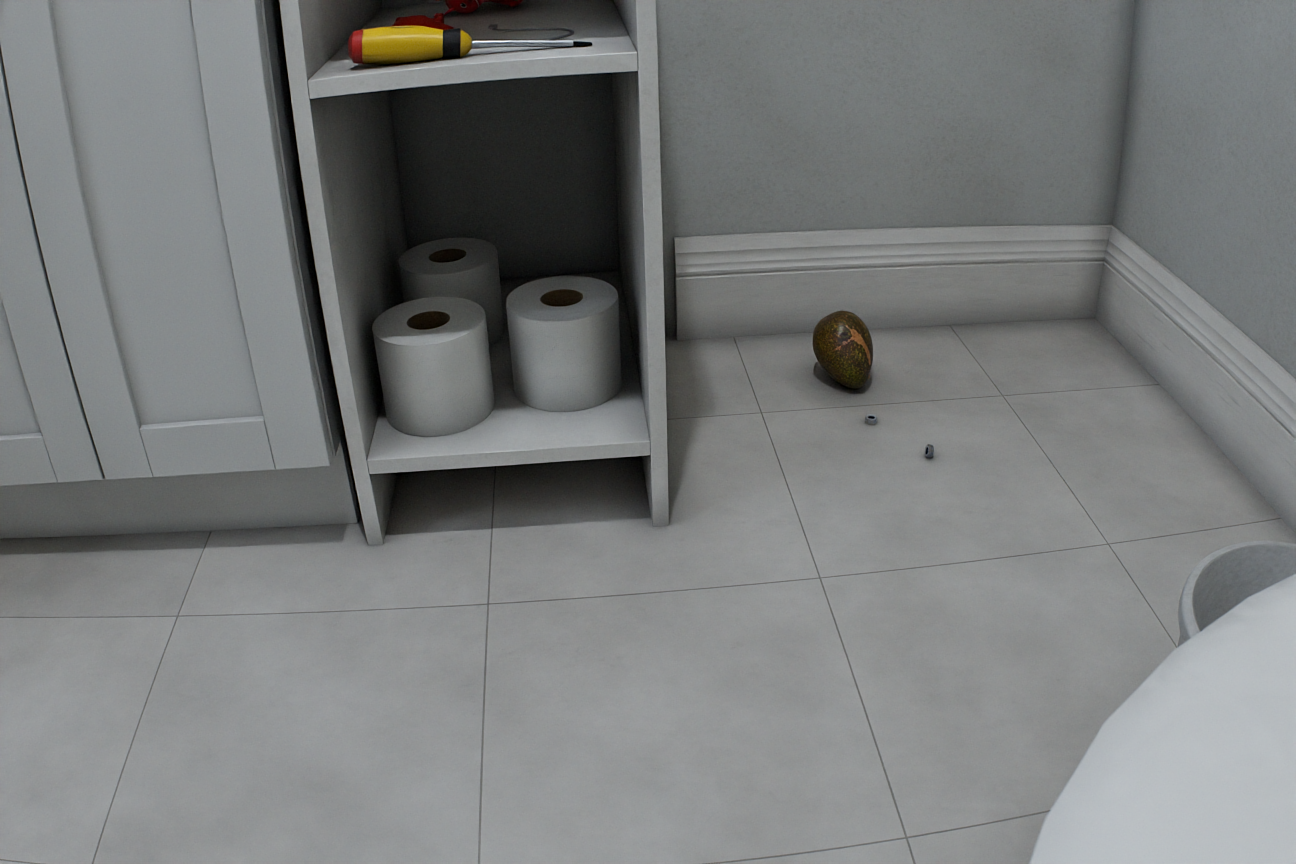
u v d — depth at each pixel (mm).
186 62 773
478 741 796
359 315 983
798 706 817
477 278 1125
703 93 1242
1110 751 212
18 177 794
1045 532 995
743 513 1050
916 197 1327
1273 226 978
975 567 955
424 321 1028
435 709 827
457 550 1014
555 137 1256
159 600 949
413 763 776
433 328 990
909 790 731
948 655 855
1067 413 1192
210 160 817
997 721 784
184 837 701
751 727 800
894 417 1200
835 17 1202
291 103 862
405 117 1228
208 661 875
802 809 724
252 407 935
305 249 905
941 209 1337
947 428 1174
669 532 1028
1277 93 931
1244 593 624
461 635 906
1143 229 1274
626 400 1055
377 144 1114
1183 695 219
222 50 765
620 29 910
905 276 1367
